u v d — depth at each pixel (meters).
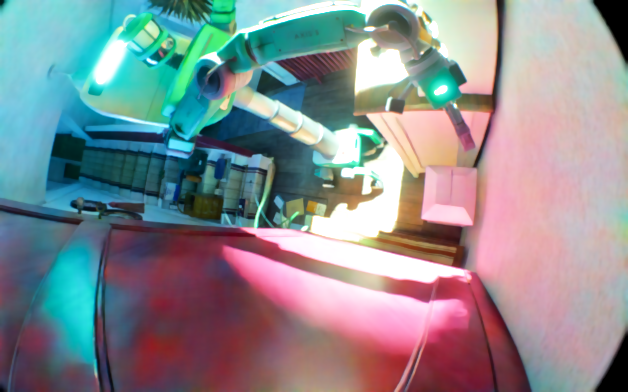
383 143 1.507
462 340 0.139
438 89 0.206
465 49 0.227
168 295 0.184
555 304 0.058
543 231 0.118
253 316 0.196
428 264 0.536
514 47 0.132
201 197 2.028
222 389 0.088
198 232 0.487
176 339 0.122
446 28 0.204
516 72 0.160
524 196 0.191
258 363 0.124
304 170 2.026
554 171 0.099
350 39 0.213
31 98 0.323
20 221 0.114
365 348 0.159
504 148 0.306
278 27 0.229
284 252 0.508
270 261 0.411
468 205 0.510
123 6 0.777
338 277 0.379
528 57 0.102
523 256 0.163
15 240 0.076
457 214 0.537
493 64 0.217
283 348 0.150
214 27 0.602
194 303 0.188
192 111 0.426
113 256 0.213
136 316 0.126
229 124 3.348
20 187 0.407
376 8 0.159
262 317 0.197
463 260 0.781
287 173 2.181
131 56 0.476
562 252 0.071
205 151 2.368
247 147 2.806
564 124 0.067
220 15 0.544
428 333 0.166
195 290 0.217
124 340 0.091
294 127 1.005
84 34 0.588
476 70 0.262
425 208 0.627
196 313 0.171
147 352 0.093
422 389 0.085
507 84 0.219
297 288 0.298
